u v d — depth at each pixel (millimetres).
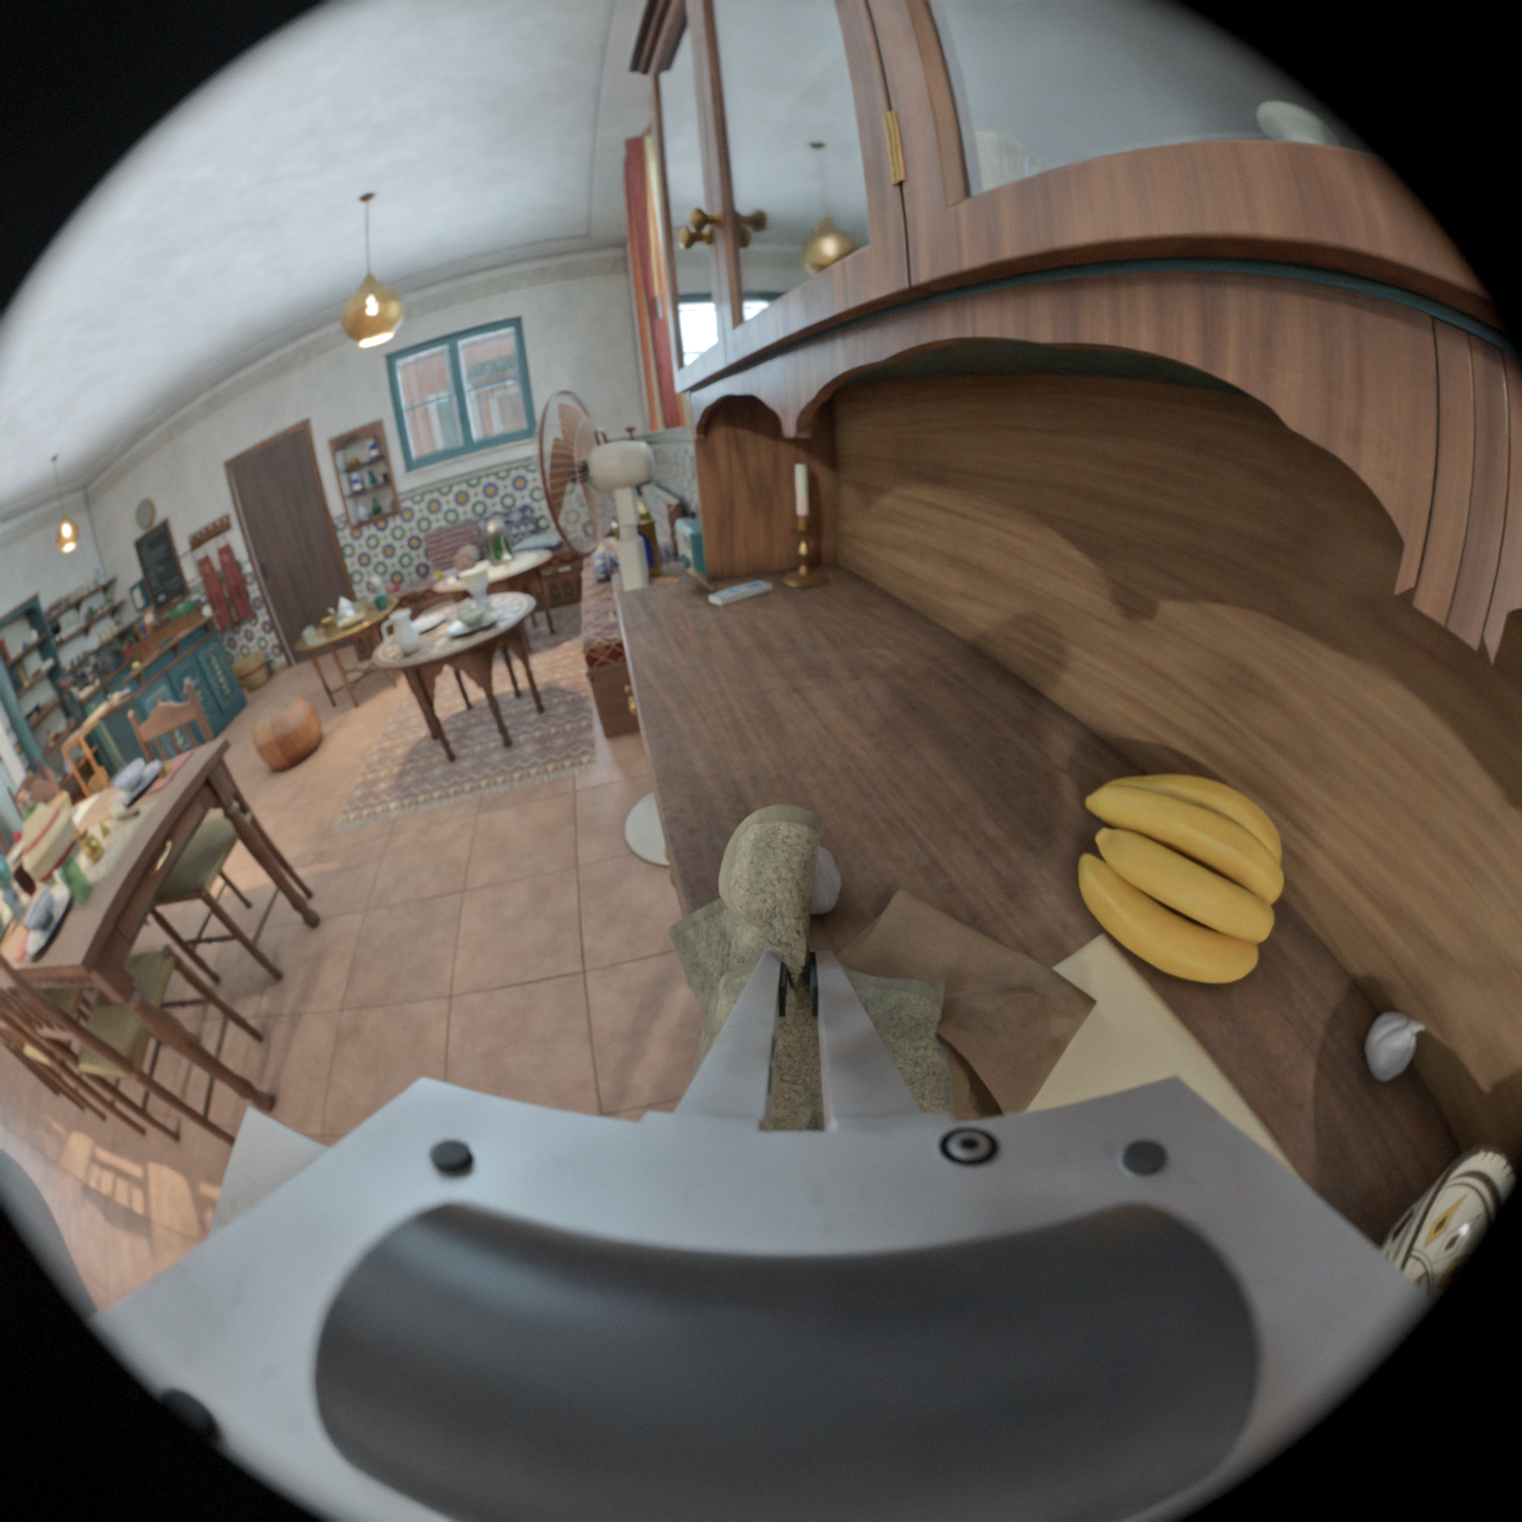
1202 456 276
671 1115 78
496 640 2040
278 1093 871
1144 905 278
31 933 335
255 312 1495
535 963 1300
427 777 2057
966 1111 224
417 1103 58
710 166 324
